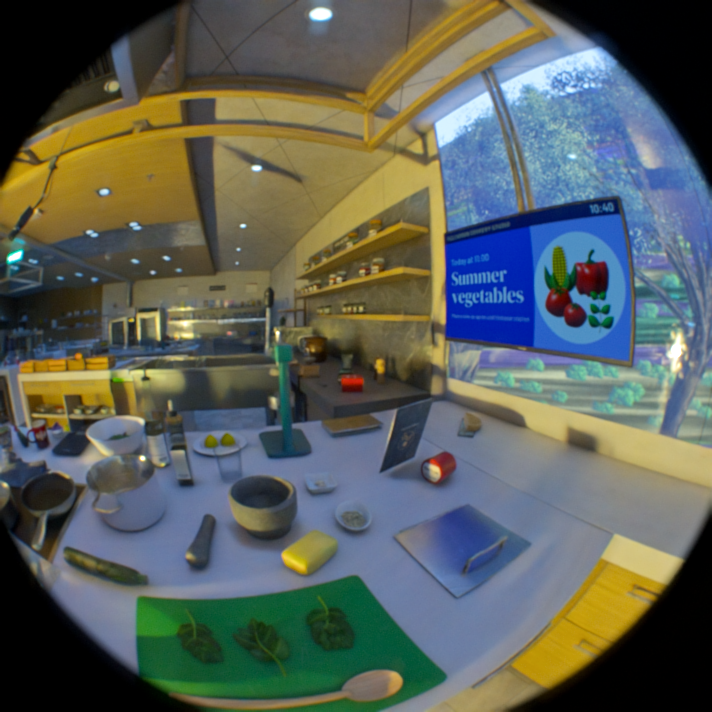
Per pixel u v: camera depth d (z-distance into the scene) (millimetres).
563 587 251
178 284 6297
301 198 2646
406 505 611
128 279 5197
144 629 151
